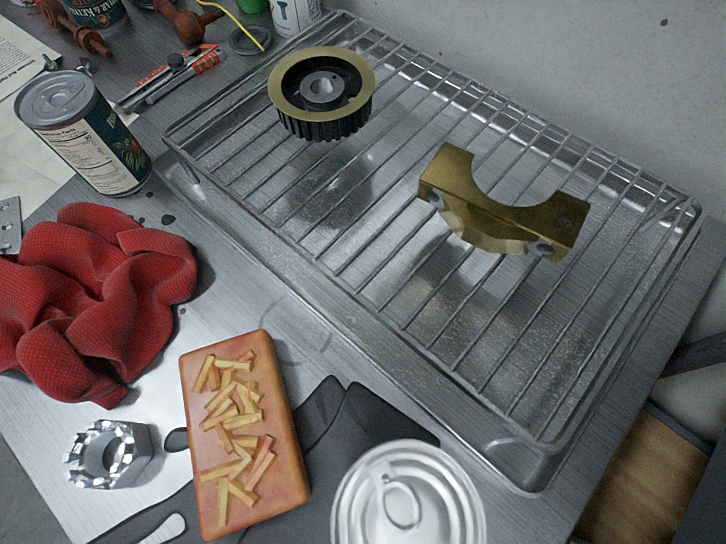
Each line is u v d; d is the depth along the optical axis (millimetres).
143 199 409
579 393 313
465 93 433
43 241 337
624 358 303
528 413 307
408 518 190
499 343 331
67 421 316
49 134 328
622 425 305
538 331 335
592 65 369
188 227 393
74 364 291
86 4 497
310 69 374
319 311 346
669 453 635
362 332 338
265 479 266
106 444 305
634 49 337
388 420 309
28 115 329
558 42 375
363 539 186
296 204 398
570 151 394
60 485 296
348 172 414
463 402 312
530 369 321
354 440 302
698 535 310
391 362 326
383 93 463
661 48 324
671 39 315
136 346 335
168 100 472
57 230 342
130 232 348
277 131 441
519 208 290
